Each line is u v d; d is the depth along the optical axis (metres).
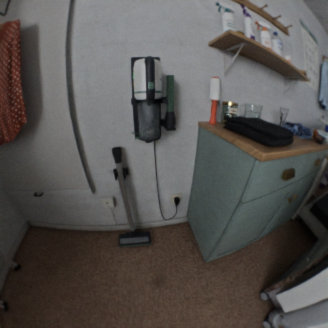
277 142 0.300
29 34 0.236
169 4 0.341
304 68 0.532
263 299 0.322
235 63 0.521
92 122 0.560
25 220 0.745
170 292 0.508
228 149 0.422
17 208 0.684
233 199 0.404
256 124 0.355
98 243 0.797
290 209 0.610
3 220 0.488
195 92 0.576
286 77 0.560
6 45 0.159
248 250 0.682
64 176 0.619
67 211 0.779
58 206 0.747
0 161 0.470
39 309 0.219
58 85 0.417
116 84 0.504
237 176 0.382
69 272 0.539
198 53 0.485
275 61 0.410
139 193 0.796
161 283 0.563
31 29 0.225
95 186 0.721
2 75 0.218
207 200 0.606
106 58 0.439
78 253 0.689
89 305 0.377
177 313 0.385
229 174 0.426
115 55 0.441
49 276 0.459
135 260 0.705
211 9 0.359
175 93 0.566
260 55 0.414
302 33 0.355
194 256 0.722
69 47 0.369
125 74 0.491
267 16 0.334
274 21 0.346
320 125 0.895
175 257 0.727
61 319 0.231
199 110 0.622
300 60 0.498
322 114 0.807
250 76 0.561
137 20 0.372
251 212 0.419
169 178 0.780
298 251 0.504
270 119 0.715
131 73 0.479
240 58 0.507
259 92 0.613
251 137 0.361
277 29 0.388
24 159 0.519
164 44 0.449
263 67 0.536
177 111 0.608
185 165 0.758
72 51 0.383
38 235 0.723
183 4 0.344
